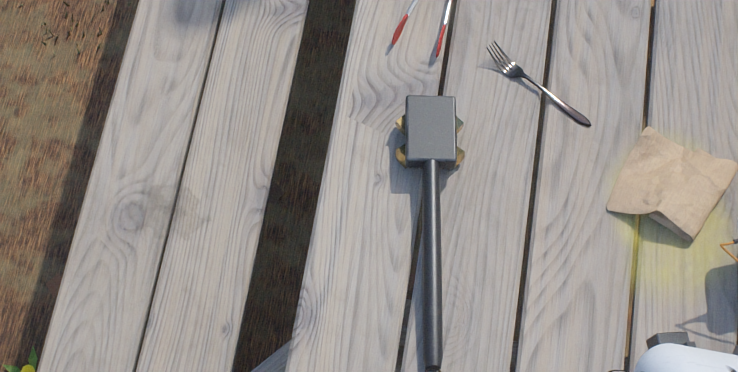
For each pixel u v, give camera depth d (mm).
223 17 3019
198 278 2736
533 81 2565
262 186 2833
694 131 2541
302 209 3318
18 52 3496
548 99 2565
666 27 2644
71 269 2736
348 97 2553
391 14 2639
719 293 2395
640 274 2408
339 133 2518
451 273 2398
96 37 3523
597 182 2487
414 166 2457
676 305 2383
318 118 3434
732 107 2567
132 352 2661
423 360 2324
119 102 2913
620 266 2413
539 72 2590
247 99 2925
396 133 2521
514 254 2418
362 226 2434
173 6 3027
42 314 3175
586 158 2508
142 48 2975
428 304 2337
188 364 2653
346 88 2561
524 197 2469
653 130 2506
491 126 2534
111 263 2744
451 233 2433
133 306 2704
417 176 2482
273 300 3209
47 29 3530
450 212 2452
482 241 2428
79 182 3333
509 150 2512
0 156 3359
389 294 2377
